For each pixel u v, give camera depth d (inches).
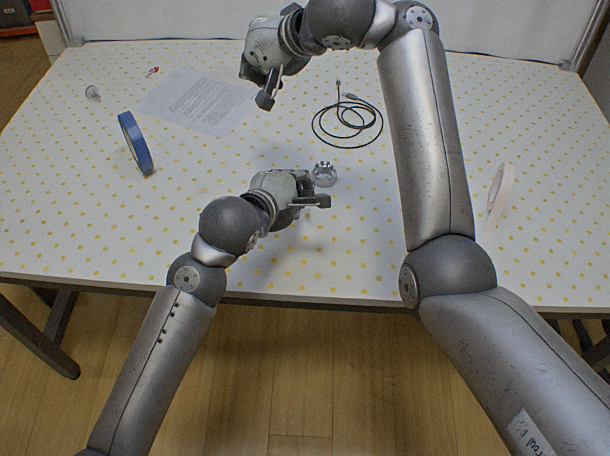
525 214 33.15
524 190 34.75
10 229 31.44
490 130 39.41
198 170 35.44
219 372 54.04
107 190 34.01
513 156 37.29
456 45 47.63
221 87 42.60
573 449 8.96
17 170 35.46
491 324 12.86
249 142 37.60
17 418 48.79
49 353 45.79
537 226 32.42
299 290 28.78
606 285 29.13
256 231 20.55
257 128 38.77
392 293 28.73
